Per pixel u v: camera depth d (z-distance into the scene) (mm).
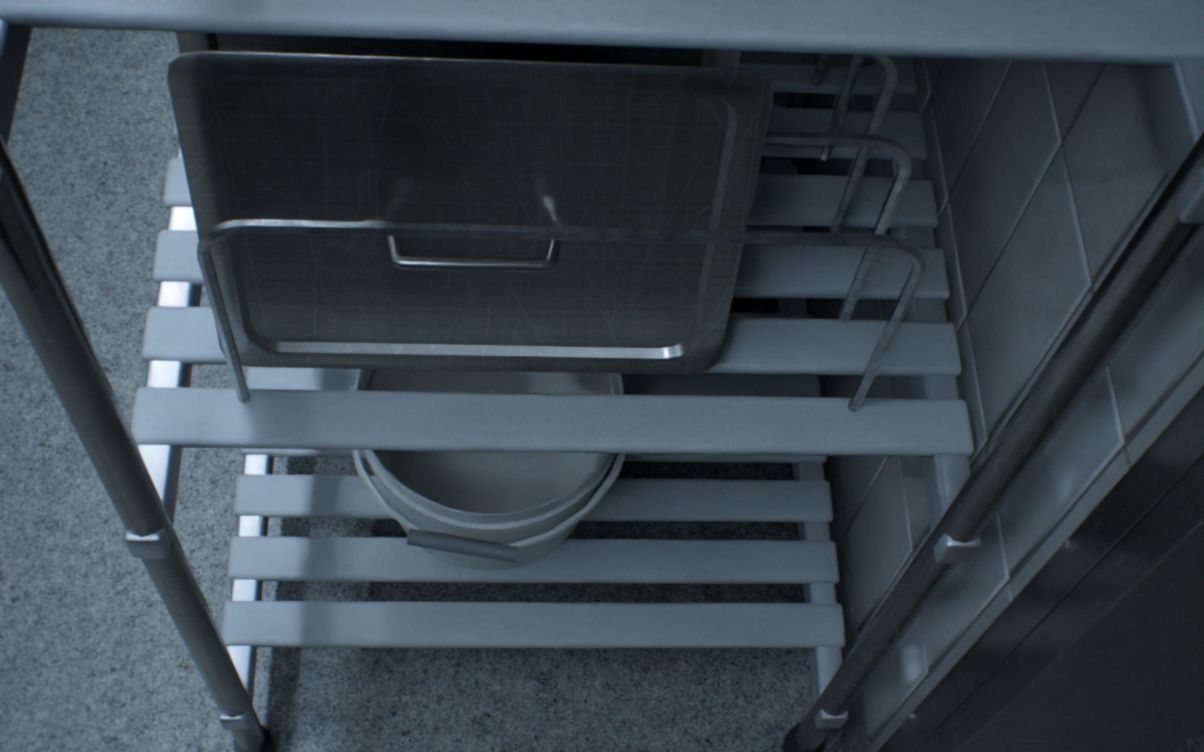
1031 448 860
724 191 890
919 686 1217
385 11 635
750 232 835
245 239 913
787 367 1033
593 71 815
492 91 830
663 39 644
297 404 989
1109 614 835
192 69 803
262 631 1325
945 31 655
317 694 1463
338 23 632
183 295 1026
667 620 1359
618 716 1476
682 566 1385
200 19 627
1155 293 715
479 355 999
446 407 996
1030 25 660
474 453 1421
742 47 649
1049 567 920
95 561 1510
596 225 916
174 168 1070
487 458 1419
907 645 1248
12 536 1516
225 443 973
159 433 971
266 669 1471
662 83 823
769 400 1018
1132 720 1030
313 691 1464
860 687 1261
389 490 1249
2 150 617
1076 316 900
